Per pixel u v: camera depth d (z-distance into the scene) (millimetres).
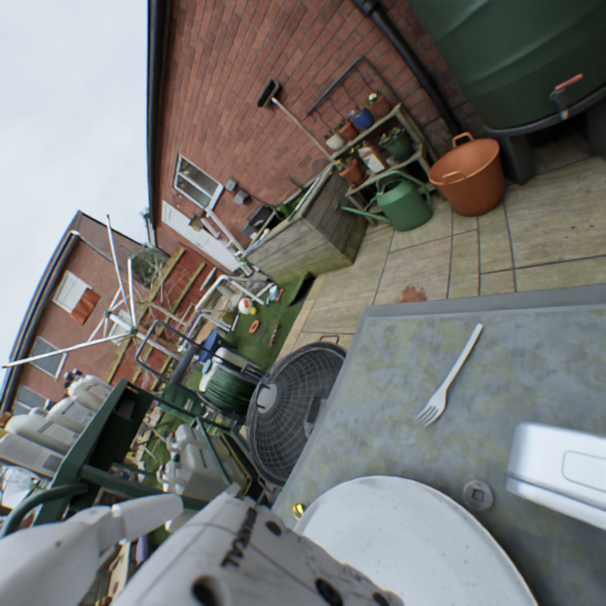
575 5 219
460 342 240
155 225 4720
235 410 1092
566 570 64
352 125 1240
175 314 5326
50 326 4918
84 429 433
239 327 2914
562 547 72
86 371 5586
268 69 1153
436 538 127
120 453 923
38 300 4420
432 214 1201
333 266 1780
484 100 560
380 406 284
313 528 209
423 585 109
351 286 1509
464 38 421
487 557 90
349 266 1672
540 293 187
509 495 115
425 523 141
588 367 114
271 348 1902
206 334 4019
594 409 99
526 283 580
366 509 190
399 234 1386
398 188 1135
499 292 661
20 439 287
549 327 156
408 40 724
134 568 1044
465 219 967
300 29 860
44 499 224
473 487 138
